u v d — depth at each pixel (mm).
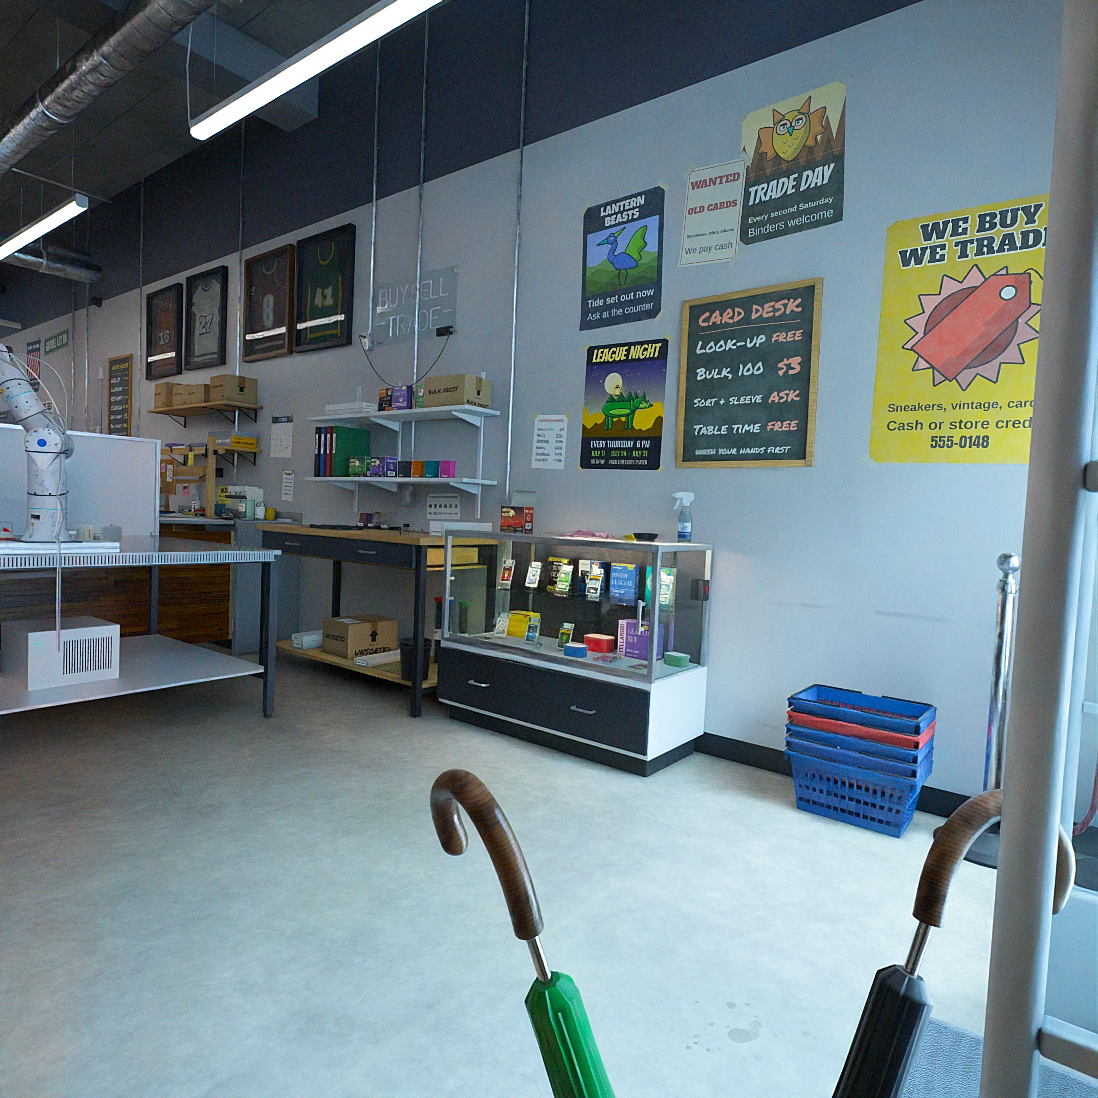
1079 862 2226
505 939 1742
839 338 2817
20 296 8811
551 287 3700
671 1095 1293
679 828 2412
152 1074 1287
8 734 3031
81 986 1508
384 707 3696
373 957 1650
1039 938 499
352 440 4470
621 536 3452
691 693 3072
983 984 1652
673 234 3262
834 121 2818
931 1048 1427
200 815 2344
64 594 3983
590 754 3035
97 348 7352
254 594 4860
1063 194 485
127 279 6887
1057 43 2375
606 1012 1502
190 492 6143
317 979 1564
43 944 1641
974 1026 1510
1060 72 492
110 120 5636
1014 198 2454
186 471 5853
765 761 3019
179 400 5710
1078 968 1491
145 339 6656
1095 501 1475
